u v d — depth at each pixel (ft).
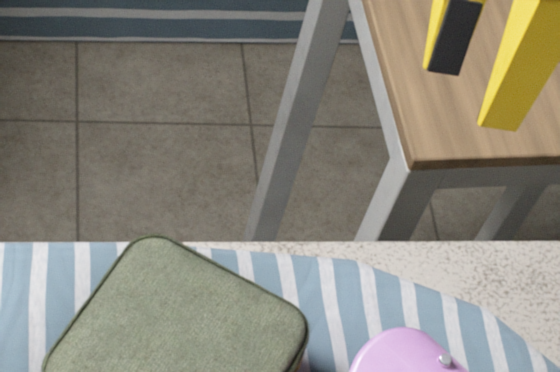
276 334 1.659
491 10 3.139
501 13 3.139
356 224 6.080
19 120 6.069
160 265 1.692
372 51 3.071
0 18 6.438
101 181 5.938
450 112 2.888
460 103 2.913
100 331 1.612
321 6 3.559
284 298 1.716
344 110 6.535
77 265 1.864
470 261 2.465
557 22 1.226
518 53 1.246
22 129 6.038
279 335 1.660
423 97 2.901
